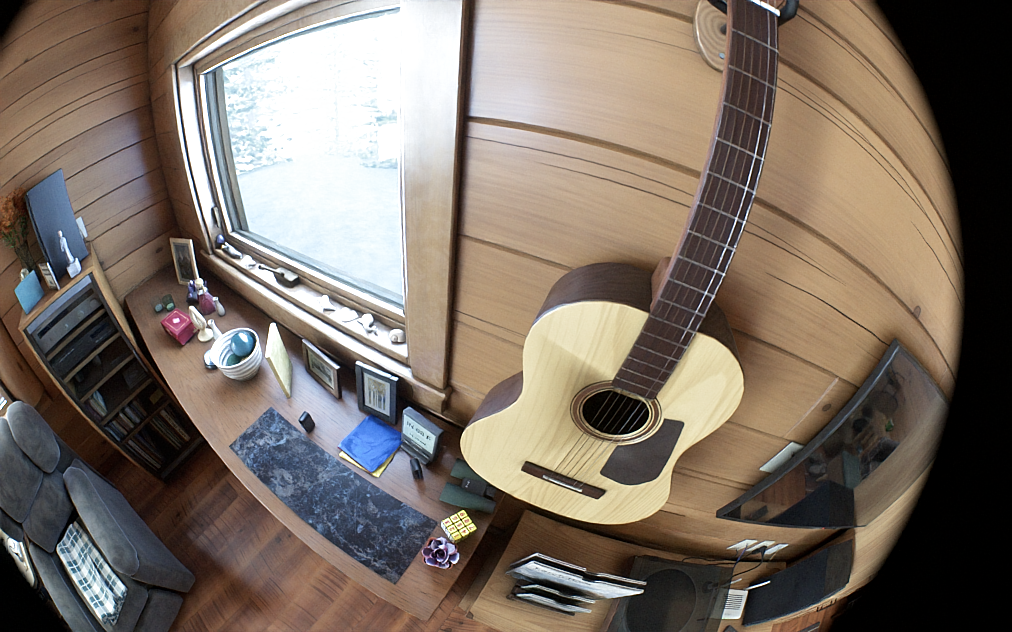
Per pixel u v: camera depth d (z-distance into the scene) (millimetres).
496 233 481
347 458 731
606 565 709
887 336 141
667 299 249
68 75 410
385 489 679
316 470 695
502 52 331
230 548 1002
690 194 307
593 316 304
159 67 772
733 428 409
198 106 847
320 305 894
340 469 707
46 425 519
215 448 683
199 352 959
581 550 771
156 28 659
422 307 622
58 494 375
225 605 719
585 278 347
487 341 611
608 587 468
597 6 243
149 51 770
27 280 430
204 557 901
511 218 455
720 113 160
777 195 236
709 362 253
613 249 399
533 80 335
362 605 922
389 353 815
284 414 820
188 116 843
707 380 261
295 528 559
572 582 530
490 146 412
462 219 498
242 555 993
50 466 409
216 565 892
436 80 374
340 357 984
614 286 310
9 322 411
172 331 939
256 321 1123
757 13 91
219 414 776
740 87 135
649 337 274
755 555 513
